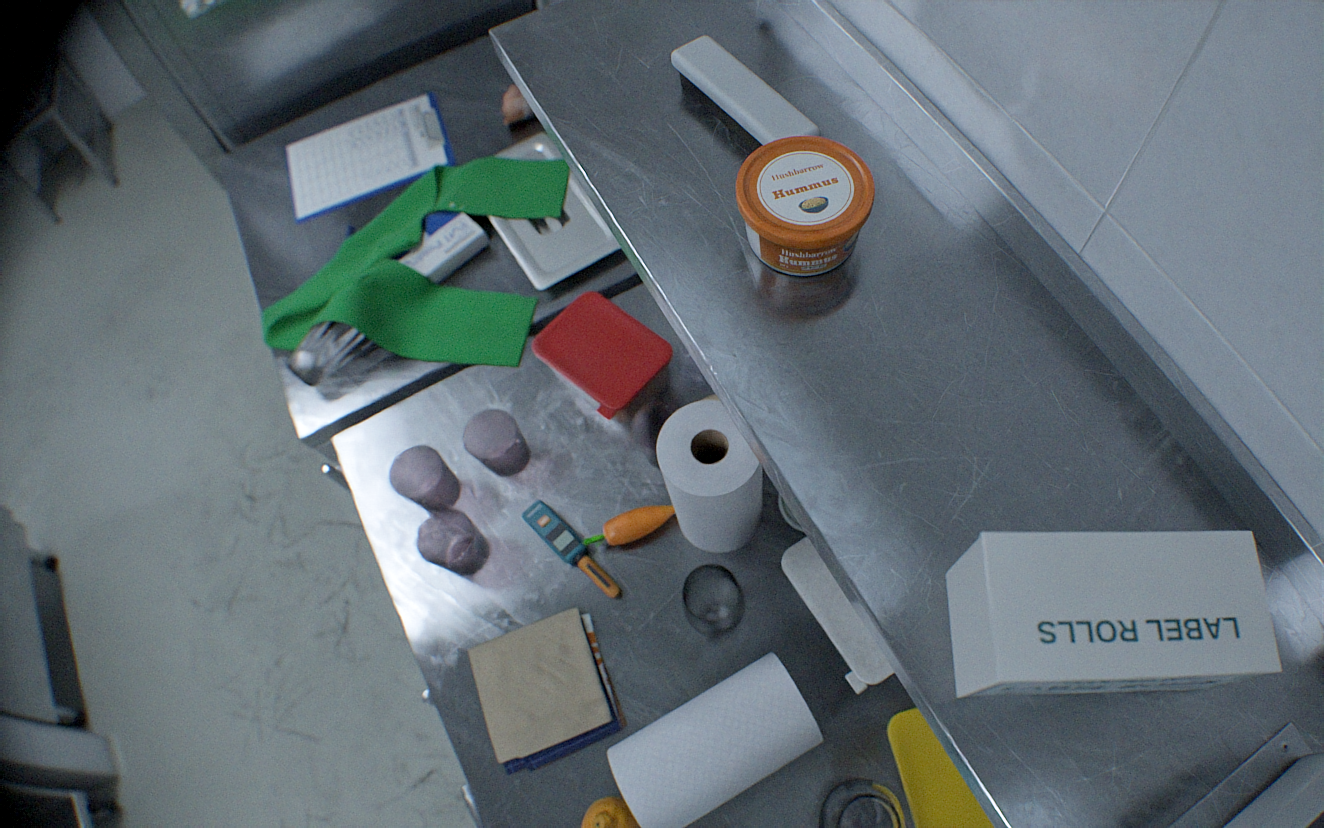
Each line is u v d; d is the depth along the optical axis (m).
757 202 0.495
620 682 0.961
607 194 0.558
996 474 0.470
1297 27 0.288
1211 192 0.377
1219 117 0.349
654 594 1.006
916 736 0.854
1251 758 0.399
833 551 0.450
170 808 1.659
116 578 1.887
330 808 1.676
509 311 1.178
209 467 2.020
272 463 2.025
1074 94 0.428
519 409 1.115
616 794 0.908
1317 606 0.428
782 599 1.004
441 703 0.948
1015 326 0.513
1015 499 0.463
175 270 2.301
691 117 0.590
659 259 0.534
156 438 2.056
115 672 1.786
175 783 1.683
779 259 0.514
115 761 1.687
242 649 1.820
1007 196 0.515
